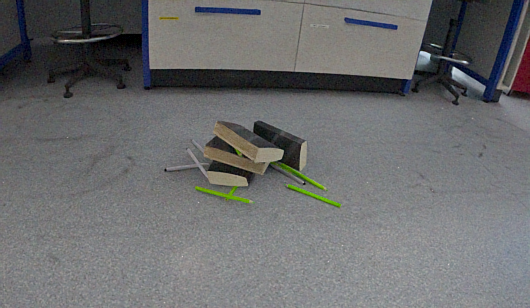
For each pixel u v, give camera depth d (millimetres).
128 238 772
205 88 1553
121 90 1455
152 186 942
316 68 1540
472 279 764
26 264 651
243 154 965
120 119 1237
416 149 1296
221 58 1427
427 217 956
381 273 769
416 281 754
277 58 1477
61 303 595
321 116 1436
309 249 815
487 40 1889
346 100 1618
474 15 1969
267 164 1001
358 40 1500
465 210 1000
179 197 918
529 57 1960
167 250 760
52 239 726
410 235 887
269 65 1488
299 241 834
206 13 1308
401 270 780
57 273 652
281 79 1618
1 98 1294
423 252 836
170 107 1358
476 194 1081
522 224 962
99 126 1179
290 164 1090
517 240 896
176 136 1178
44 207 808
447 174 1168
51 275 644
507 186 1145
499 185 1145
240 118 1340
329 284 732
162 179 973
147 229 805
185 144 1142
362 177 1094
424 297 714
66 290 622
